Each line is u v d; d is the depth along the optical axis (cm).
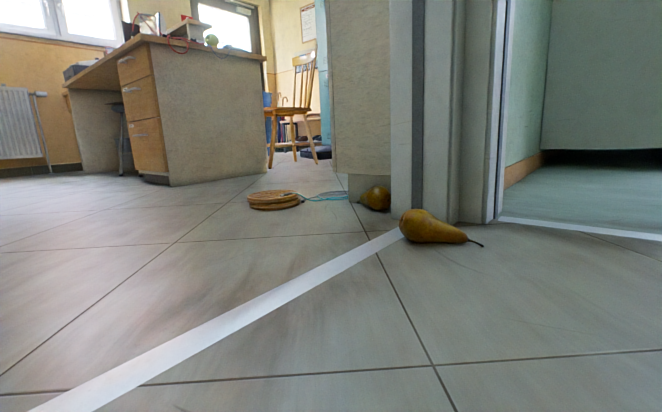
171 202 126.2
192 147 174.5
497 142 77.4
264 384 30.7
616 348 33.1
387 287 48.5
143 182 196.3
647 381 28.8
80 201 139.4
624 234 65.2
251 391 29.9
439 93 71.6
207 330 39.4
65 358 36.0
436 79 71.5
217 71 181.1
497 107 74.4
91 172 279.2
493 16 68.1
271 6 466.2
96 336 39.9
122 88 182.5
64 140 308.4
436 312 41.3
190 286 52.3
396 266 55.9
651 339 34.2
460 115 74.3
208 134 180.7
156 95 158.5
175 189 160.4
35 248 76.5
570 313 39.6
